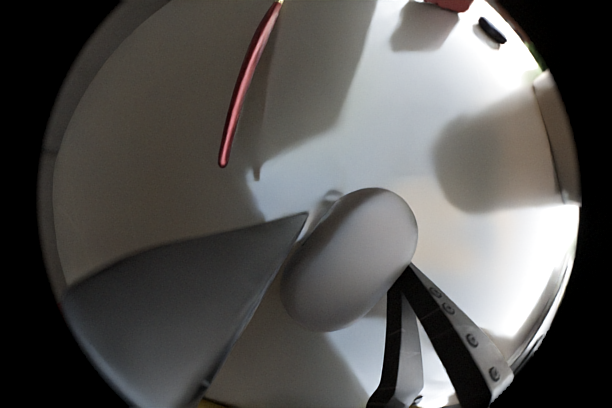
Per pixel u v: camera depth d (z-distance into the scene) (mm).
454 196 85
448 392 75
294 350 84
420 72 88
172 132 91
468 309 81
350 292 56
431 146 86
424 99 87
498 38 77
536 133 82
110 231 91
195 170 89
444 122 86
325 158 87
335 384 82
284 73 90
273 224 52
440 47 88
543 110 73
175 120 91
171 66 94
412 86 87
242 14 94
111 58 105
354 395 81
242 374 84
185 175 89
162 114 92
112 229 91
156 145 91
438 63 88
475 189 84
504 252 81
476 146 85
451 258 83
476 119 85
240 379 84
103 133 95
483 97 86
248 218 87
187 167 89
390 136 87
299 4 93
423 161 86
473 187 84
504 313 78
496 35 75
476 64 87
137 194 90
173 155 90
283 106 89
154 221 89
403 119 87
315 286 57
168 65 94
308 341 84
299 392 82
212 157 89
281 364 84
